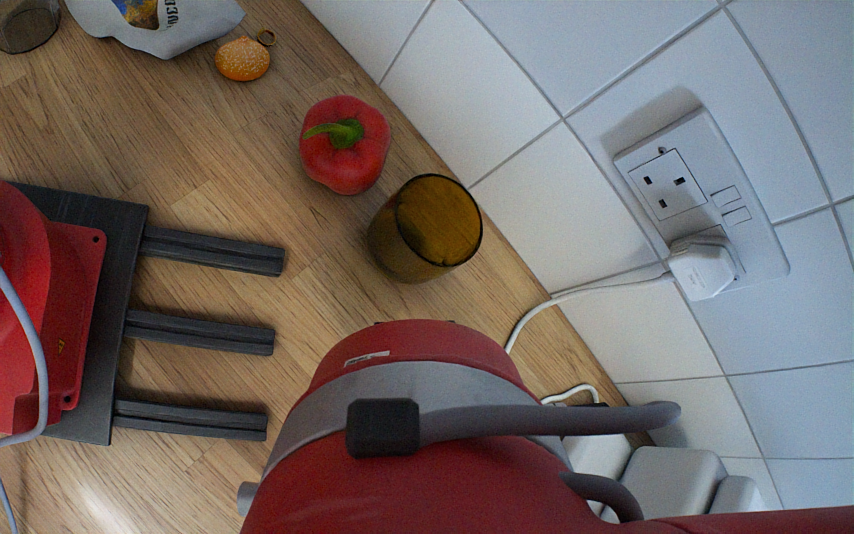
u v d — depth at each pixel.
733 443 0.381
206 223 0.315
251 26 0.374
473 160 0.406
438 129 0.409
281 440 0.083
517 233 0.430
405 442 0.061
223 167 0.332
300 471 0.064
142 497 0.243
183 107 0.326
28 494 0.203
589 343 0.458
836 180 0.185
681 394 0.400
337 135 0.317
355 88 0.411
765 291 0.266
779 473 0.350
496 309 0.419
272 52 0.378
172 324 0.269
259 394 0.303
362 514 0.051
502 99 0.336
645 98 0.252
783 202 0.221
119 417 0.236
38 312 0.168
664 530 0.055
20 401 0.157
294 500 0.057
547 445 0.075
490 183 0.410
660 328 0.370
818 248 0.216
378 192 0.392
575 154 0.323
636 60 0.239
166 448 0.261
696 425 0.409
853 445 0.259
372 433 0.061
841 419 0.260
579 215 0.359
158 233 0.278
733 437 0.376
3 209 0.166
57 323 0.187
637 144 0.272
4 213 0.166
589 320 0.435
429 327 0.134
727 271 0.250
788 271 0.236
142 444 0.254
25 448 0.211
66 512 0.213
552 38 0.270
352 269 0.362
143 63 0.316
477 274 0.419
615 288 0.351
